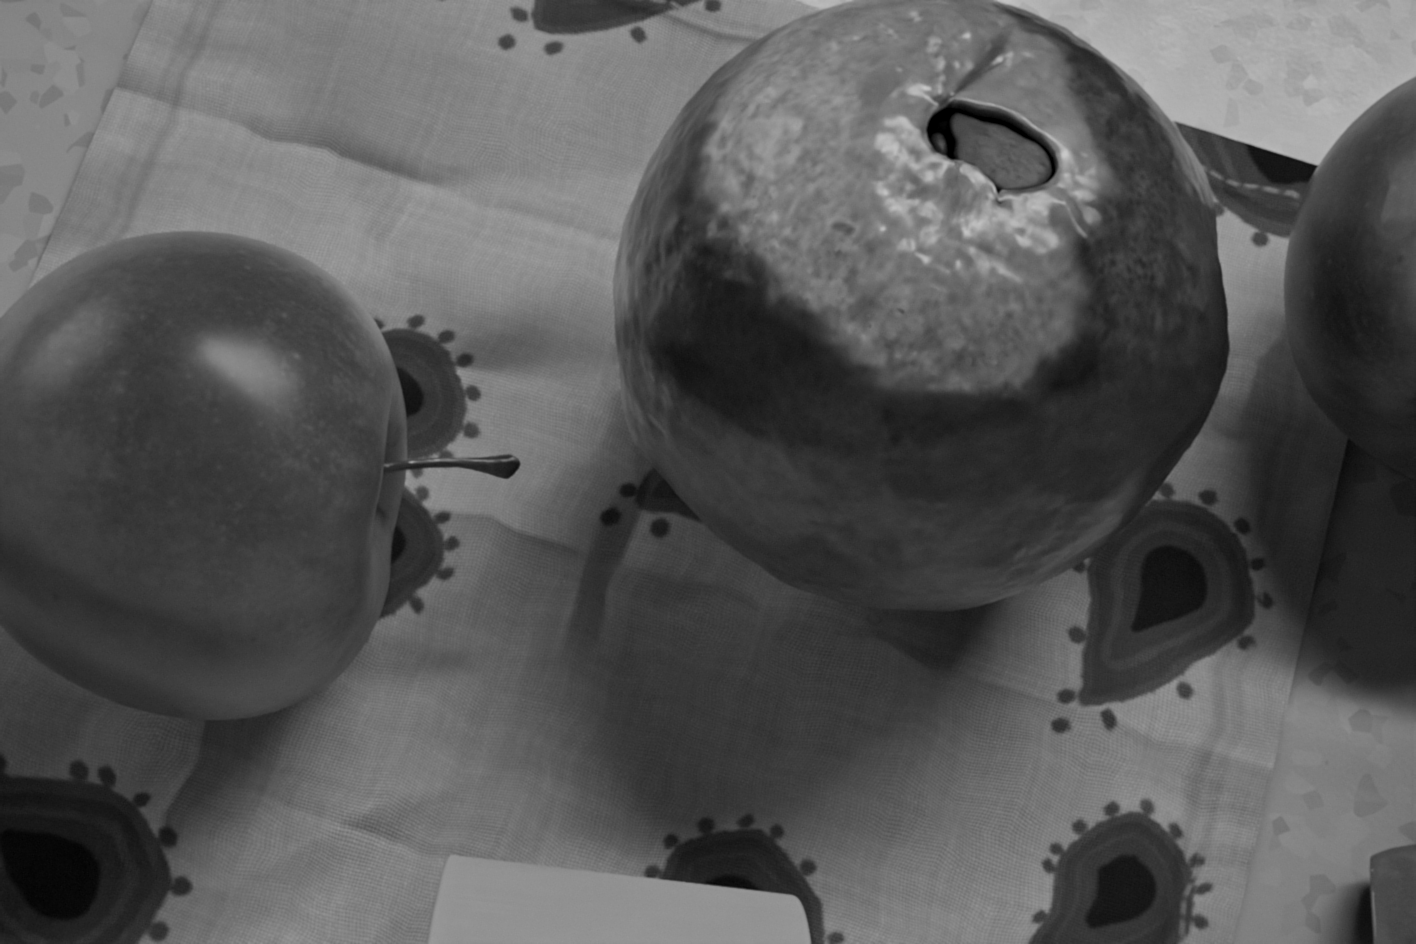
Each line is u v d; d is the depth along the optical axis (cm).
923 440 34.3
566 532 40.2
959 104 34.8
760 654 39.9
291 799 38.7
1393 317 37.4
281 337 34.8
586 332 41.4
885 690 39.9
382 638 39.6
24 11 42.7
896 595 36.8
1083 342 34.3
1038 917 39.0
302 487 34.5
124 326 34.6
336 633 35.7
